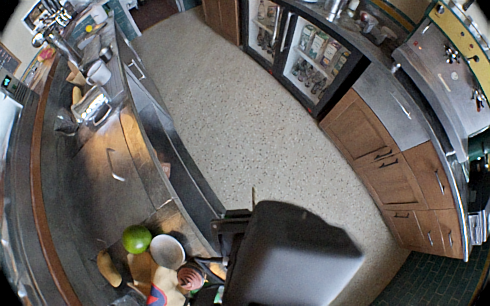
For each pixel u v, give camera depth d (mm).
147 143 388
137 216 314
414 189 635
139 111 909
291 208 107
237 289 55
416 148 539
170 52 1675
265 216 68
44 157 286
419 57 411
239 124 1371
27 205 119
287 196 1203
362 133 892
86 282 216
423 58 392
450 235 361
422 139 484
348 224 1124
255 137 1338
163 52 1684
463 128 308
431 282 435
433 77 378
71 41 612
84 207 309
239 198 1199
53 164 330
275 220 66
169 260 284
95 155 357
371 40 528
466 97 239
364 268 985
